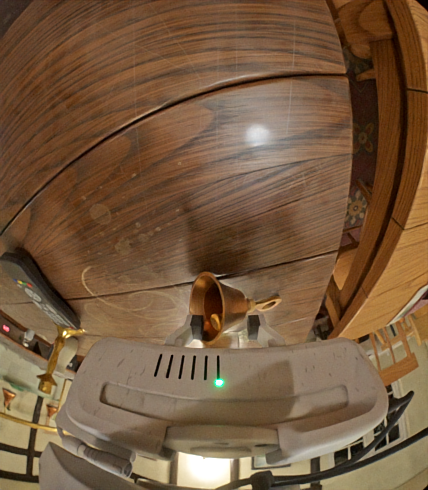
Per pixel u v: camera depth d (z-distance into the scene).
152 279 0.183
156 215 0.130
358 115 0.528
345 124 0.076
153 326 0.272
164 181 0.112
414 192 0.097
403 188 0.112
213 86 0.072
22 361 1.246
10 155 0.083
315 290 0.194
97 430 0.050
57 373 1.316
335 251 0.151
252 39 0.051
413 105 0.054
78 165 0.100
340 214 0.121
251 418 0.063
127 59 0.058
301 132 0.085
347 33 0.072
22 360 1.252
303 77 0.063
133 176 0.109
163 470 1.202
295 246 0.147
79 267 0.177
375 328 0.351
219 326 0.139
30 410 0.984
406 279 0.188
